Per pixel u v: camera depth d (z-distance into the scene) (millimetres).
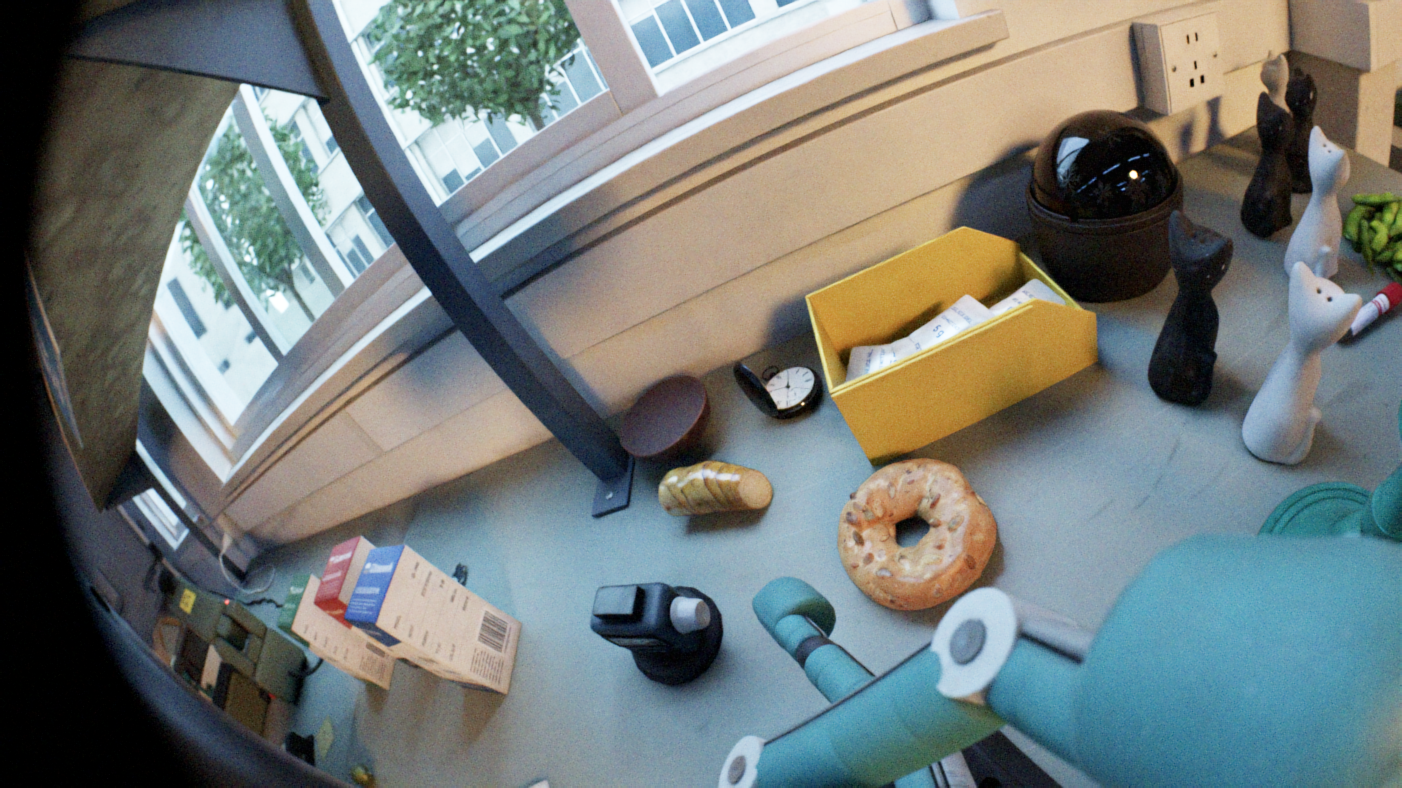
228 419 473
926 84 378
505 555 344
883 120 363
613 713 207
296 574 416
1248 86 421
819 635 127
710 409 413
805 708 191
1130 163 267
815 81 343
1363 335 198
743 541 292
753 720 191
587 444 356
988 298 383
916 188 396
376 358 375
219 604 170
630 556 309
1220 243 185
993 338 268
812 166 372
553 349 409
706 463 316
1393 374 167
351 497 493
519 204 422
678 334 454
